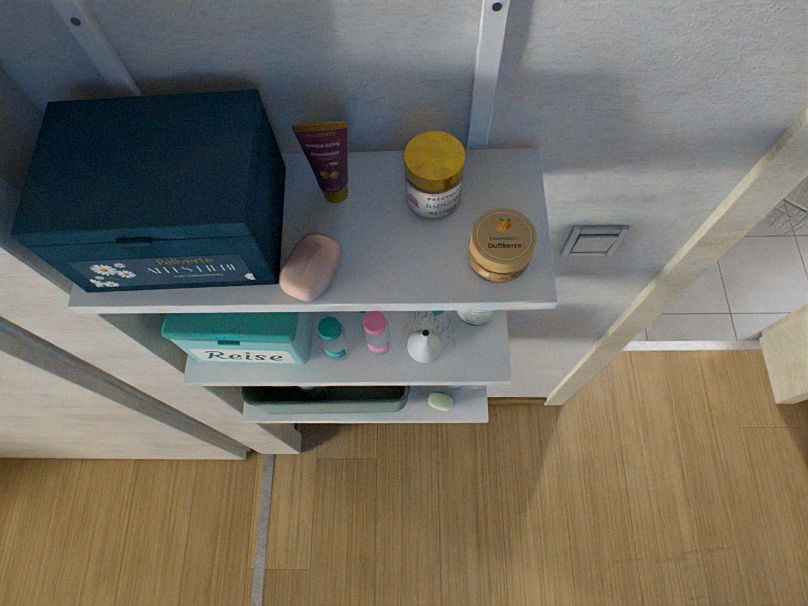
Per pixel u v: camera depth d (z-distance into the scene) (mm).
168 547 1674
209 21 477
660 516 1654
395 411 1097
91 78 537
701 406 1776
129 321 727
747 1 455
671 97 557
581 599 1577
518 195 589
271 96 560
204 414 1198
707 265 867
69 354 854
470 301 544
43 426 1248
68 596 1630
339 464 1751
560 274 937
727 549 1611
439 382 821
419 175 514
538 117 586
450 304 545
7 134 531
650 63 517
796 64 515
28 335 763
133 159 481
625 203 736
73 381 883
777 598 1556
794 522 1632
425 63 520
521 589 1593
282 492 1724
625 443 1741
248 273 533
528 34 488
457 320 857
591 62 517
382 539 1660
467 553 1636
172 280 542
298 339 759
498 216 531
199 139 486
